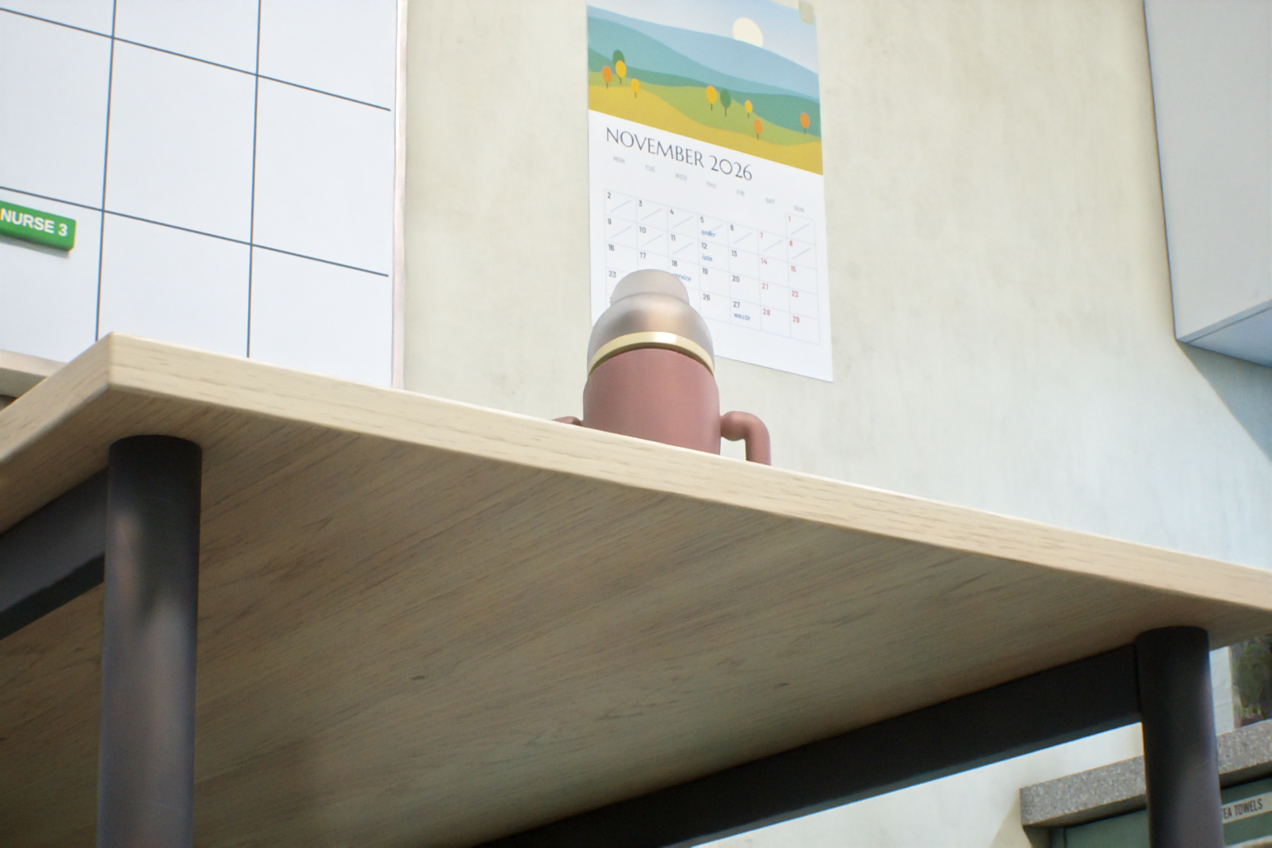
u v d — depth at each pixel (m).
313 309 2.493
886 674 1.557
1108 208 3.185
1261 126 3.126
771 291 2.840
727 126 2.867
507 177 2.680
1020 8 3.192
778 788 1.736
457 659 1.503
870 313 2.915
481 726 1.658
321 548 1.299
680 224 2.792
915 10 3.085
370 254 2.546
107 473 1.171
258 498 1.224
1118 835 2.779
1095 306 3.125
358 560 1.319
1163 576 1.408
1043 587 1.391
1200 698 1.460
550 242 2.690
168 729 1.103
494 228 2.654
